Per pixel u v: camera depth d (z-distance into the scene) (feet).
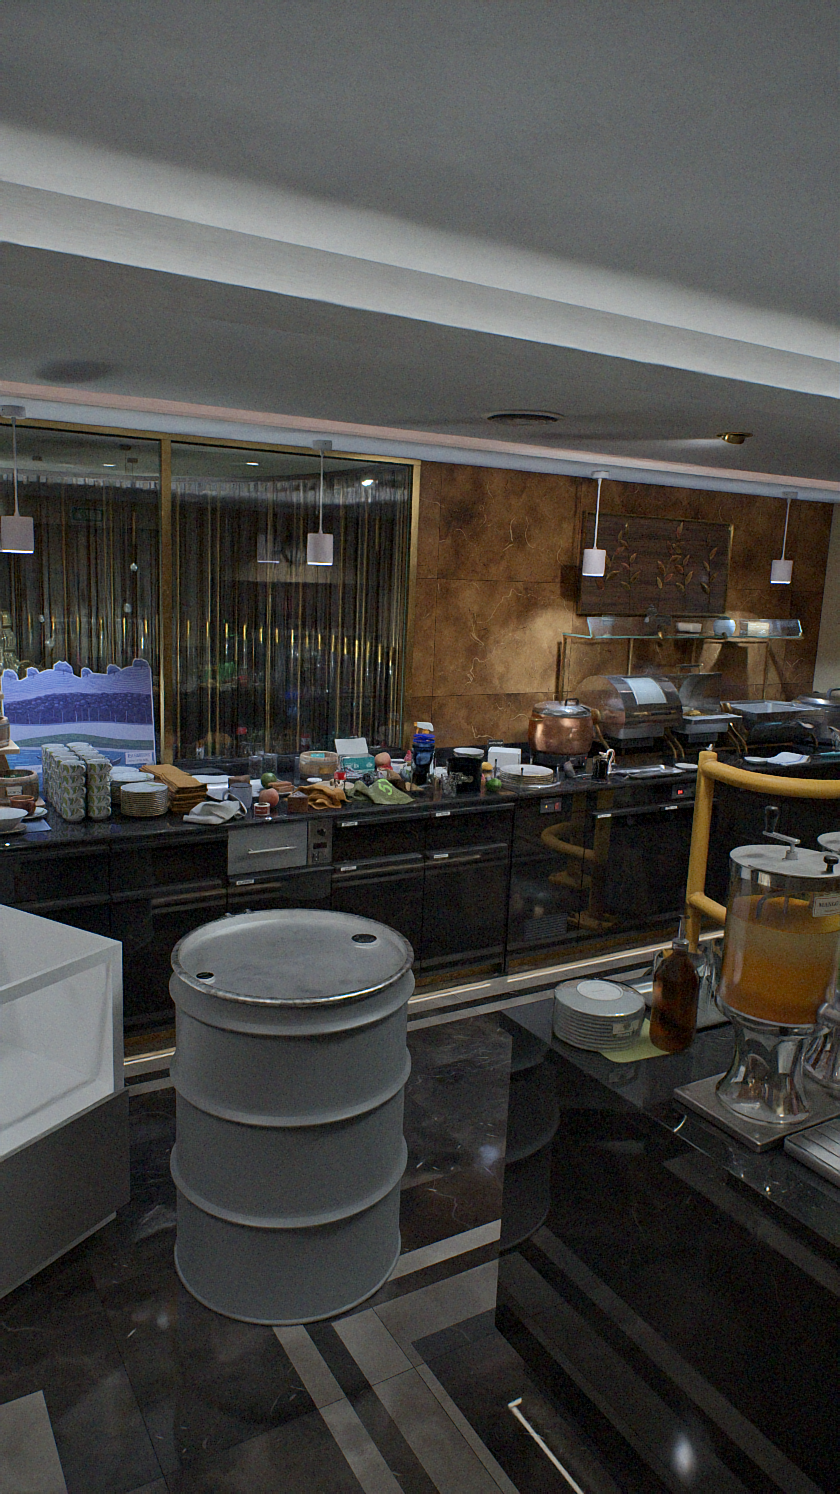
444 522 16.301
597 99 5.460
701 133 5.826
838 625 21.141
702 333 10.527
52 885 11.431
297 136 6.090
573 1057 6.550
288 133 6.052
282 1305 7.984
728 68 5.073
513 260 8.347
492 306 9.185
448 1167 10.214
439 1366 7.662
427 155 6.293
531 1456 6.914
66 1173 8.355
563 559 17.679
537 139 5.996
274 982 7.989
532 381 9.489
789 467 15.726
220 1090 7.757
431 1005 13.981
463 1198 9.720
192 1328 7.941
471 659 17.059
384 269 8.582
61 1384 7.356
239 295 7.606
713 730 18.192
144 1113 10.979
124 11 4.769
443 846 14.159
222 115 5.843
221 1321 8.026
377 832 13.551
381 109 5.684
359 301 8.519
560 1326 6.908
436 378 9.533
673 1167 5.839
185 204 7.338
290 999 7.492
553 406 10.865
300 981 8.029
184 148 6.336
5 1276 7.925
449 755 17.033
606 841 15.767
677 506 18.828
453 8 4.631
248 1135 7.732
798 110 5.494
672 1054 6.646
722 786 16.919
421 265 8.588
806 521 20.726
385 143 6.139
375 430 13.285
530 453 14.605
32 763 13.447
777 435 12.345
